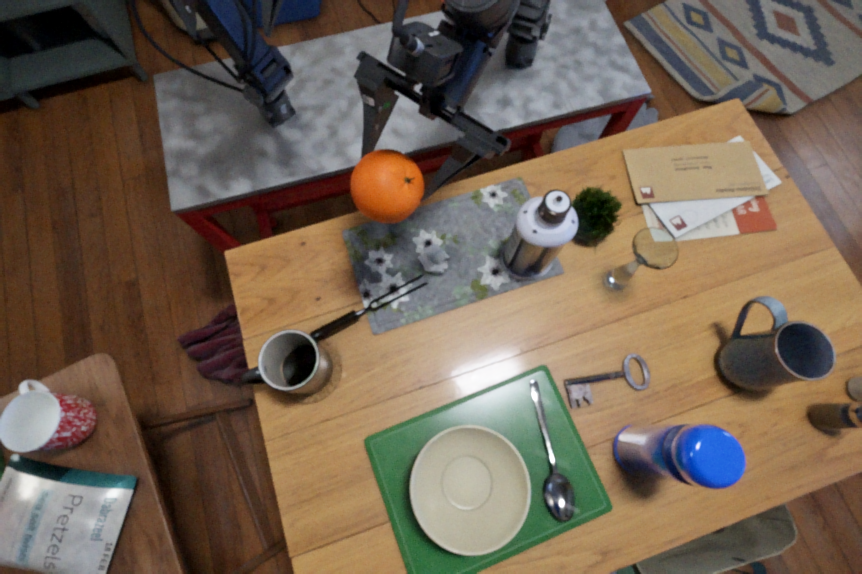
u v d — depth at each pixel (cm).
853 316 71.4
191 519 129.2
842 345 70.0
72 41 164.9
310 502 63.1
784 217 76.5
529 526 61.8
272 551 116.5
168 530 69.2
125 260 152.4
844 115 171.0
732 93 168.5
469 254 73.8
